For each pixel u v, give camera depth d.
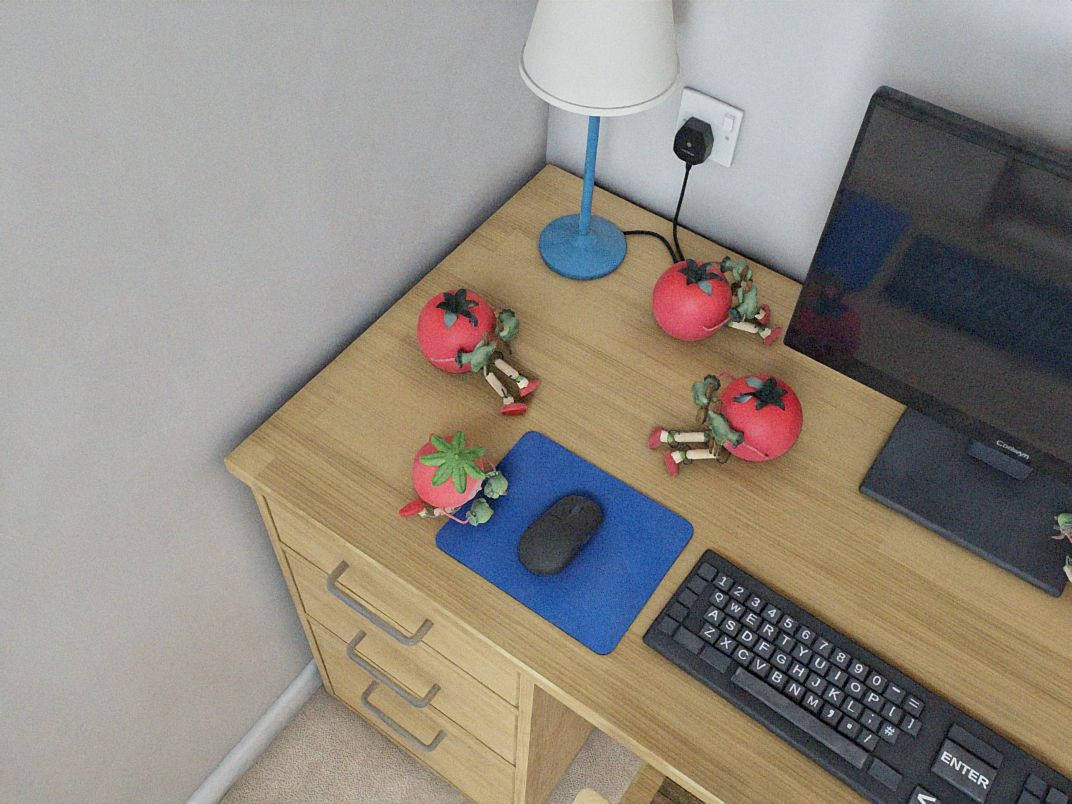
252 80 0.909
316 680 1.702
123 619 1.155
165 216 0.900
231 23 0.857
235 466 1.125
